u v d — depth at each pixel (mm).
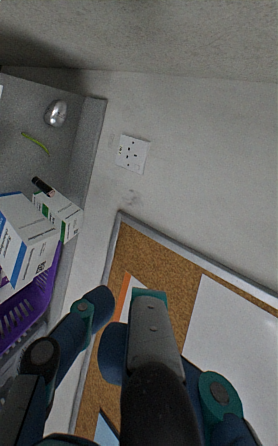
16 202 331
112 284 365
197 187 339
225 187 313
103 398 307
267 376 205
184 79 410
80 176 481
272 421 189
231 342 236
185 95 400
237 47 216
